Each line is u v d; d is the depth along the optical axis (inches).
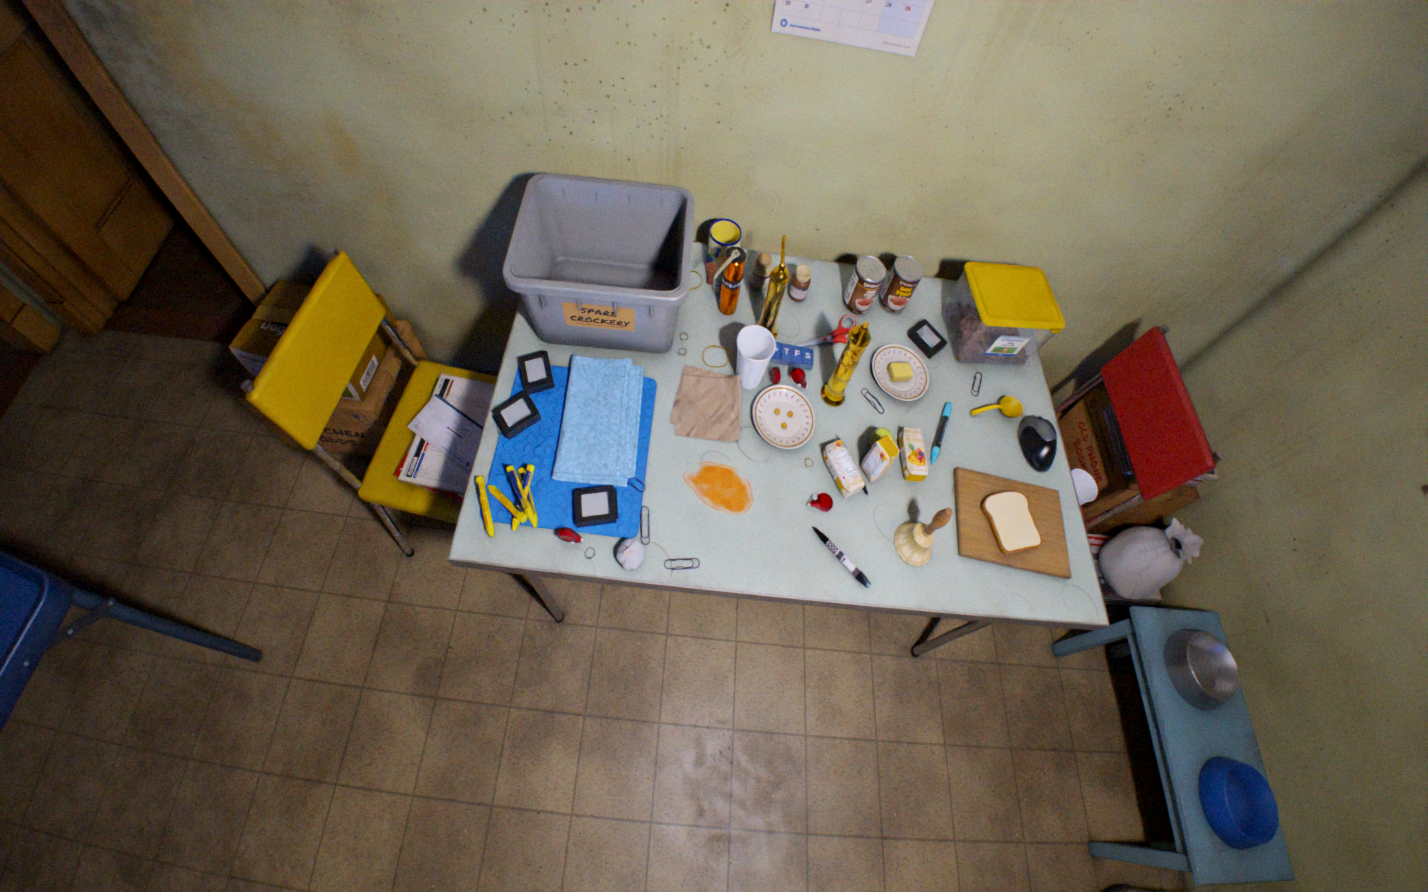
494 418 42.08
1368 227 45.65
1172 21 35.81
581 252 50.30
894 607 39.23
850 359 38.59
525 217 42.14
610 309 42.00
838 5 37.36
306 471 69.20
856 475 41.94
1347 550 45.87
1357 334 46.33
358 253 60.24
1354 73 36.41
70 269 69.44
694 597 67.49
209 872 49.28
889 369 48.33
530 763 57.47
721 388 45.88
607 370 44.95
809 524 41.50
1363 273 46.00
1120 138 43.29
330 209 55.18
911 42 38.93
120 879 47.69
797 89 42.67
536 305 41.90
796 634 66.74
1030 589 40.94
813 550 40.59
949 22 37.71
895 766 61.09
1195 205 47.50
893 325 51.57
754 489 42.33
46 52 61.26
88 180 69.85
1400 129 39.04
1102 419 64.59
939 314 52.90
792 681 64.20
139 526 63.35
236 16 39.37
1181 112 40.90
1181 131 42.14
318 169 51.13
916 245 54.44
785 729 61.74
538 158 49.26
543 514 39.46
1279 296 54.17
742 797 58.19
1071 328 62.23
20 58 58.34
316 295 42.68
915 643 67.70
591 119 45.88
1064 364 67.61
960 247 54.17
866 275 48.31
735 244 49.56
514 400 42.59
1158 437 49.68
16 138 59.27
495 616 63.90
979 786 60.92
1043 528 42.73
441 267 61.43
